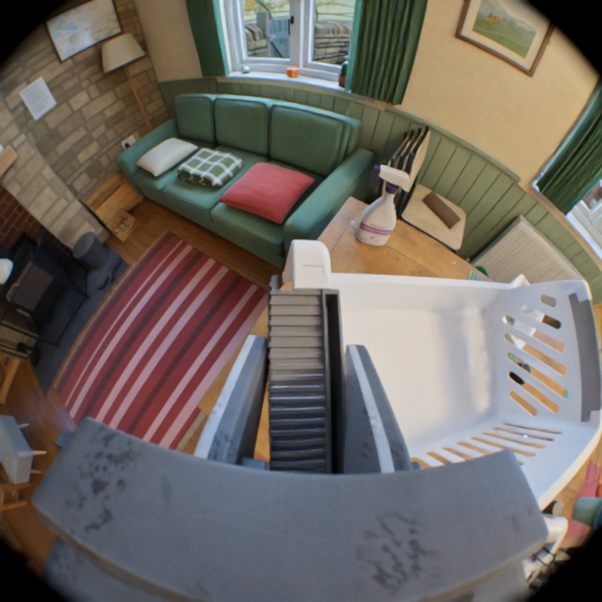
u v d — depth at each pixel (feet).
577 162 1.284
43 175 2.754
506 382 0.774
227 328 4.469
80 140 3.715
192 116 4.317
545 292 0.602
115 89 3.549
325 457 0.238
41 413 3.388
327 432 0.239
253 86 3.813
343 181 3.414
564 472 0.214
